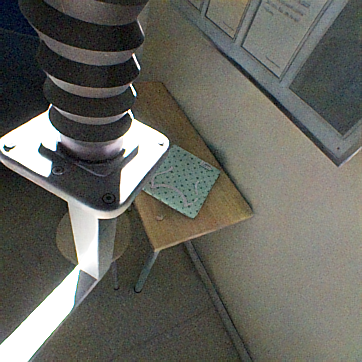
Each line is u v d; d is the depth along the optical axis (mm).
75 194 95
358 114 582
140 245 1538
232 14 859
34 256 1337
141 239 1565
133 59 84
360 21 565
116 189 101
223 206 946
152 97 1301
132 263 1455
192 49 1130
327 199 704
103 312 1256
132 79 83
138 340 1218
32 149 103
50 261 1343
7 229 1390
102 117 85
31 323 194
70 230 1022
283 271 911
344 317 738
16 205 1492
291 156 783
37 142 106
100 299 1290
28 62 2467
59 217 1517
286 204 838
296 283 866
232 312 1282
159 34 1373
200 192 934
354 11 573
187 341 1271
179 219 855
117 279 1261
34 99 2141
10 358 183
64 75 73
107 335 1197
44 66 74
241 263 1130
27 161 99
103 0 59
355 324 718
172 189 908
